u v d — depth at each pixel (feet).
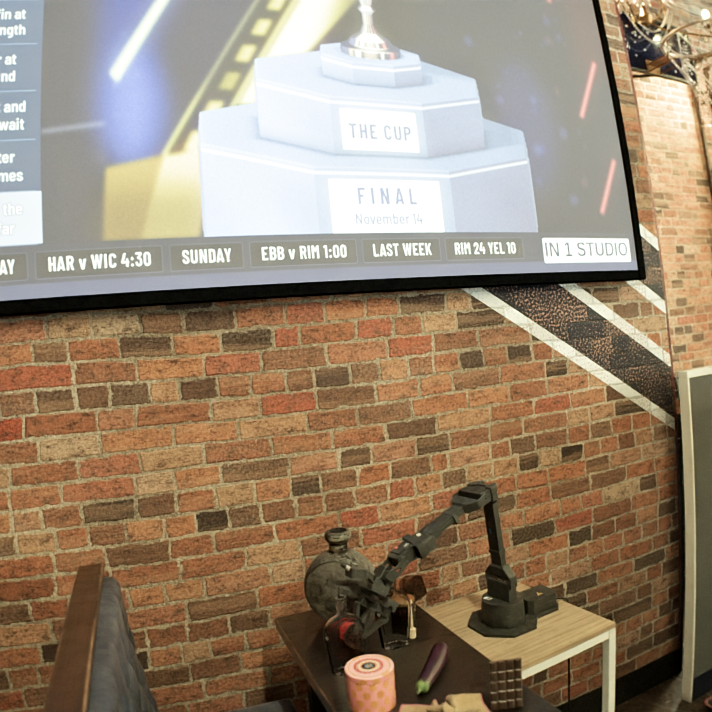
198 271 6.165
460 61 7.449
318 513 6.700
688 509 7.941
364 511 6.891
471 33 7.546
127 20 6.010
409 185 7.069
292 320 6.723
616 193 8.257
